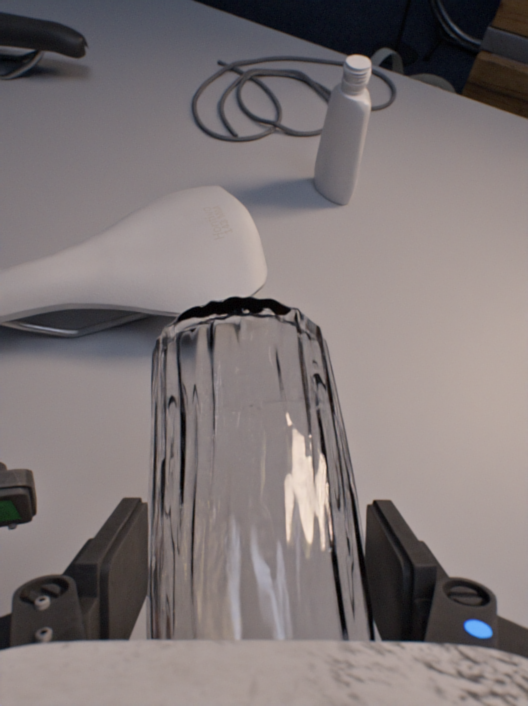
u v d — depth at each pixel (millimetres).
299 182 520
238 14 2221
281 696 62
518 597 313
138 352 396
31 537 317
